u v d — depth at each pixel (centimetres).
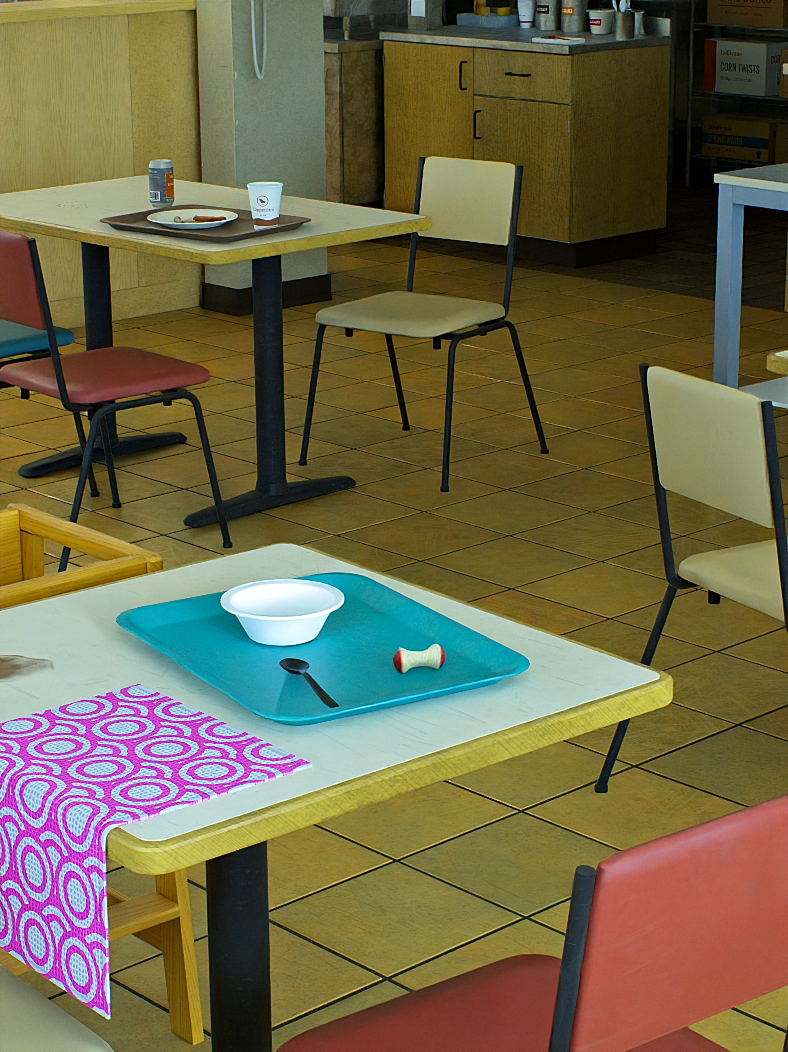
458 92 980.9
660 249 1003.1
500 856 408.5
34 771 248.9
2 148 817.9
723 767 446.6
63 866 242.0
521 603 543.0
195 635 291.3
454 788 437.9
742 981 229.2
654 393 406.0
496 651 279.6
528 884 397.6
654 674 277.2
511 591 551.7
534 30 1002.1
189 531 601.6
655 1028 223.4
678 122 1217.9
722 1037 346.5
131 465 665.6
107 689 274.0
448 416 633.4
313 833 418.7
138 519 612.7
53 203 639.8
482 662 280.2
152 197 630.0
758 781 439.9
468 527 602.9
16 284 552.5
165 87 860.4
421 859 407.6
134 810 239.0
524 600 545.1
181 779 246.7
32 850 246.5
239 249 566.8
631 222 975.3
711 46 1163.1
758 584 408.9
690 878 217.3
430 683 274.0
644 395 409.1
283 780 247.1
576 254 960.4
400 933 380.2
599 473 652.7
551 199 954.1
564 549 583.7
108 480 650.2
